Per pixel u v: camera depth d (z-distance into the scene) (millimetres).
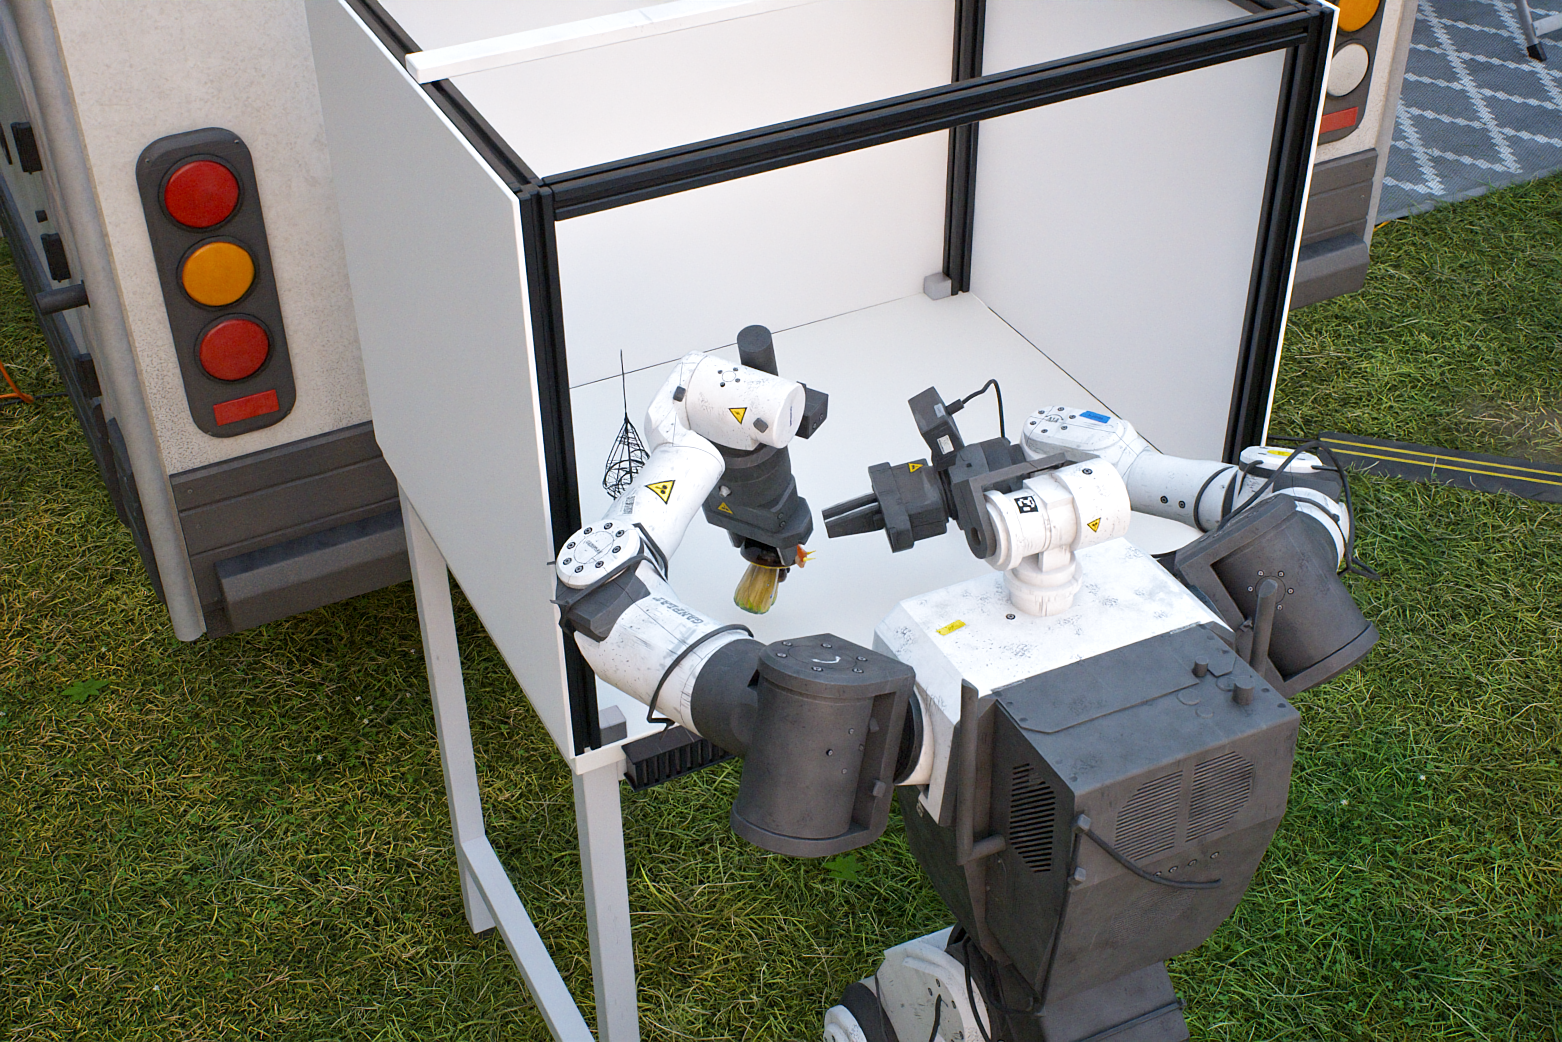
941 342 2606
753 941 2941
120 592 3648
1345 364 4246
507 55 1794
